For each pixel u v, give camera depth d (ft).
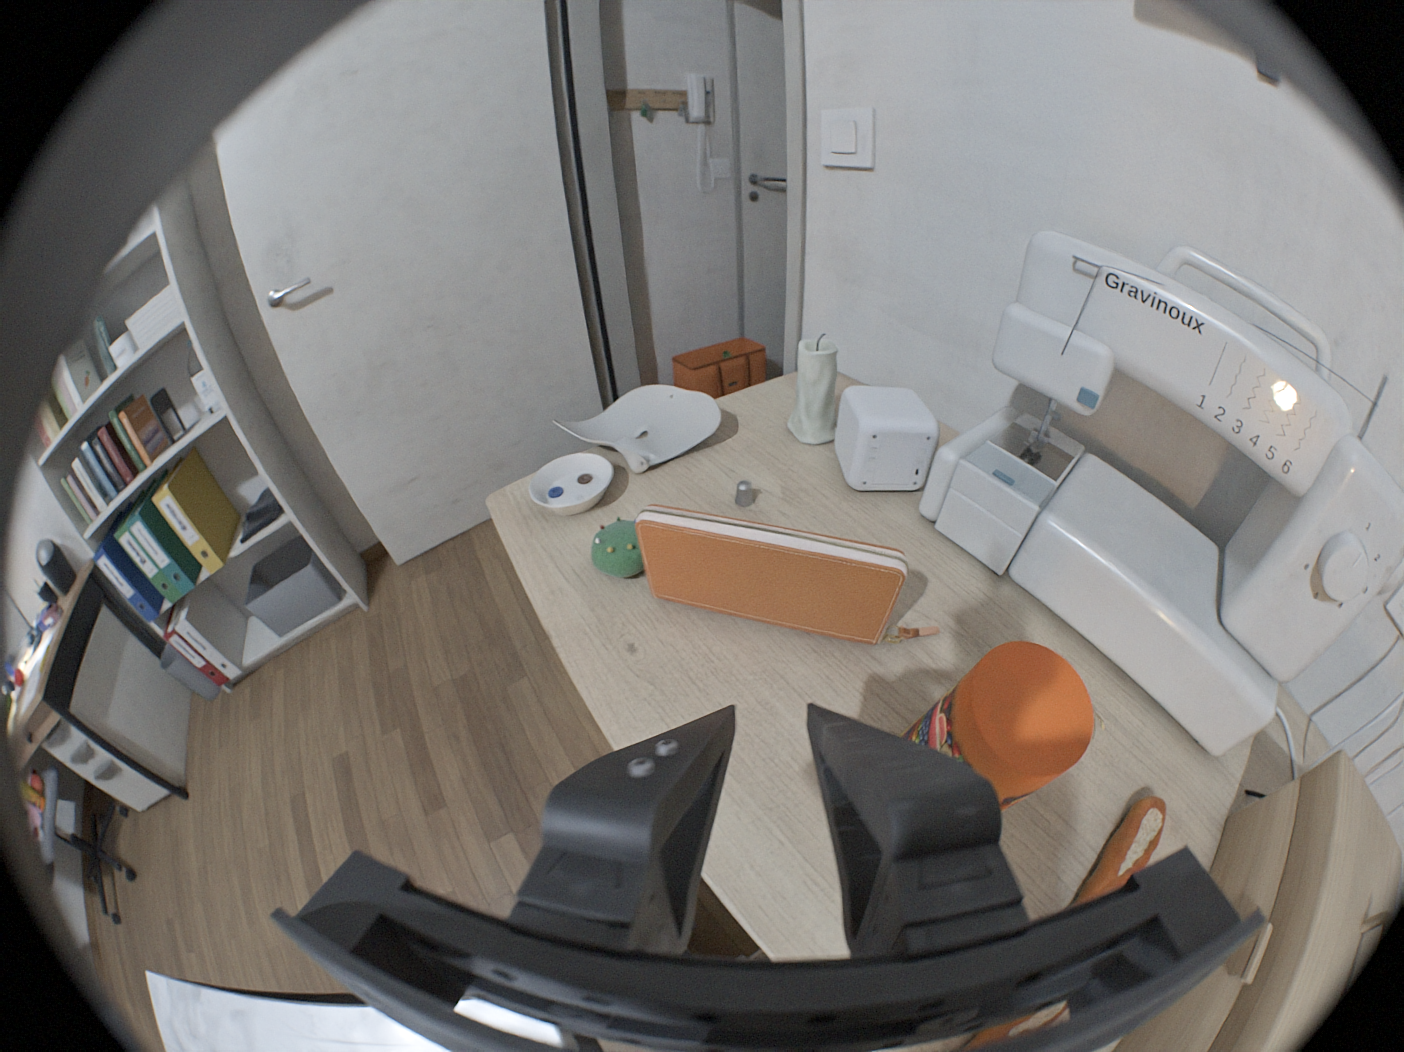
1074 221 0.868
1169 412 0.901
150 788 1.653
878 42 0.898
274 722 3.012
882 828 0.193
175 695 2.663
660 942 0.190
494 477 4.850
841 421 1.441
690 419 1.705
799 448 1.622
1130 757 0.691
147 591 2.014
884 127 1.176
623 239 4.440
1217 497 0.828
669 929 0.211
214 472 2.736
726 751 0.391
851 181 1.461
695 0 2.540
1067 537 0.888
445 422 4.098
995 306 1.299
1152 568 0.765
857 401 1.308
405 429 3.842
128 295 1.088
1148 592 0.727
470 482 4.682
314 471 3.688
